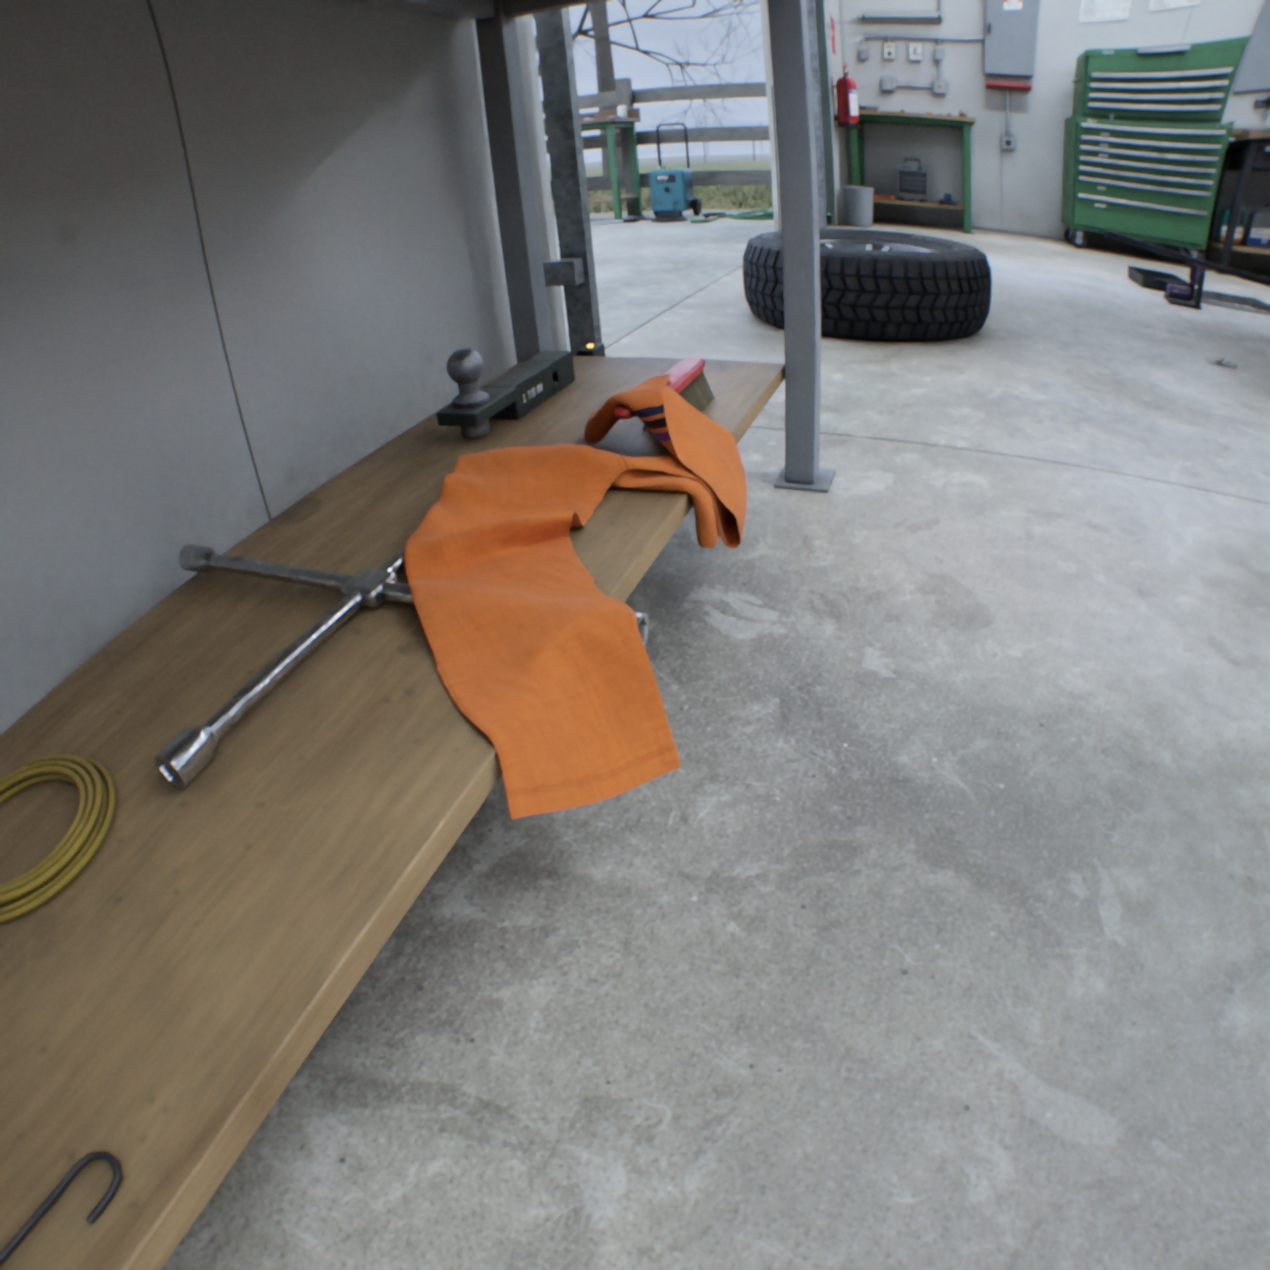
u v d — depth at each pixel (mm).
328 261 950
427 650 627
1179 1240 361
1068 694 814
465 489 807
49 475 642
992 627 931
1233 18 3769
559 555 733
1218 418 1583
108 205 620
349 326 1021
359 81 892
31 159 536
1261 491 1231
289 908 421
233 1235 413
